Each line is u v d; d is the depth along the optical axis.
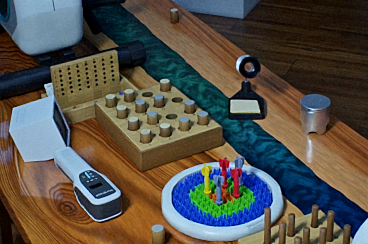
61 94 1.994
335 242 1.493
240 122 1.939
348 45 4.017
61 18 2.056
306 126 1.870
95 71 2.017
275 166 1.773
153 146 1.762
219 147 1.848
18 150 1.870
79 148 1.867
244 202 1.643
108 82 2.046
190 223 1.576
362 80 3.700
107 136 1.908
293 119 1.942
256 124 1.928
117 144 1.869
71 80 1.991
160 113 1.882
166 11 2.533
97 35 2.399
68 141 1.856
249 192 1.667
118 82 2.061
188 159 1.810
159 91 1.974
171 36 2.373
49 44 2.092
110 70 2.034
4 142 1.903
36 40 2.066
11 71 2.218
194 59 2.238
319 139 1.861
